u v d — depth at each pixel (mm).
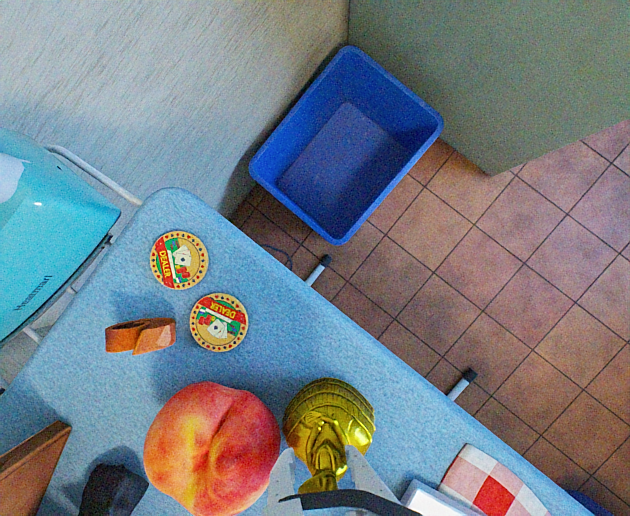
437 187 1095
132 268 297
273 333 287
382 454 283
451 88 829
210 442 224
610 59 510
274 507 153
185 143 635
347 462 207
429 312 1112
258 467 222
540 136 760
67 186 264
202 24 473
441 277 1105
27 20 300
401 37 792
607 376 1070
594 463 1083
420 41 760
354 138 1111
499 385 1101
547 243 1071
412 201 1104
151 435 228
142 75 446
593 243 1059
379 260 1121
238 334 285
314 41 798
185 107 564
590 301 1066
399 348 1126
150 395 300
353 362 282
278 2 583
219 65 565
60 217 258
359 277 1129
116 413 303
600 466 1082
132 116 479
